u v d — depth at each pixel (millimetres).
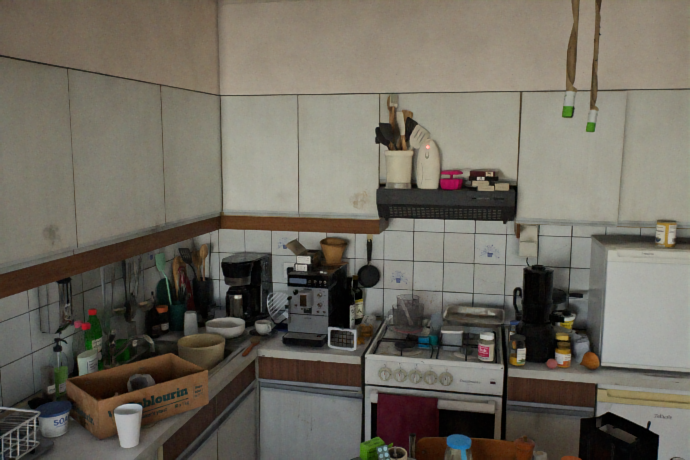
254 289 3301
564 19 2672
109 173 2180
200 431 2362
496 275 3195
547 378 2609
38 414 1891
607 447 1762
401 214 2810
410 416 2690
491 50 2753
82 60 2015
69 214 1977
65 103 1941
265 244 3447
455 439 1872
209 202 2978
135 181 2343
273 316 3421
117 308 2763
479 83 2782
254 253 3468
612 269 2569
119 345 2694
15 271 1789
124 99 2255
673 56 2600
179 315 3135
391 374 2744
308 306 2888
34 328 2300
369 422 2801
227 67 3027
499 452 2133
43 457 1880
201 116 2865
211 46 2943
